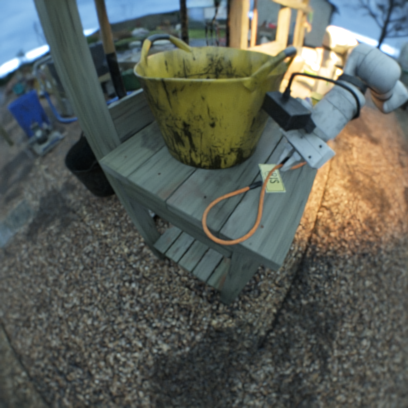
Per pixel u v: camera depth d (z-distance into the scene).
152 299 1.051
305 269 1.114
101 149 0.496
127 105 0.502
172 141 0.419
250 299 1.037
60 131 2.383
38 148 2.098
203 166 0.451
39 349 0.797
